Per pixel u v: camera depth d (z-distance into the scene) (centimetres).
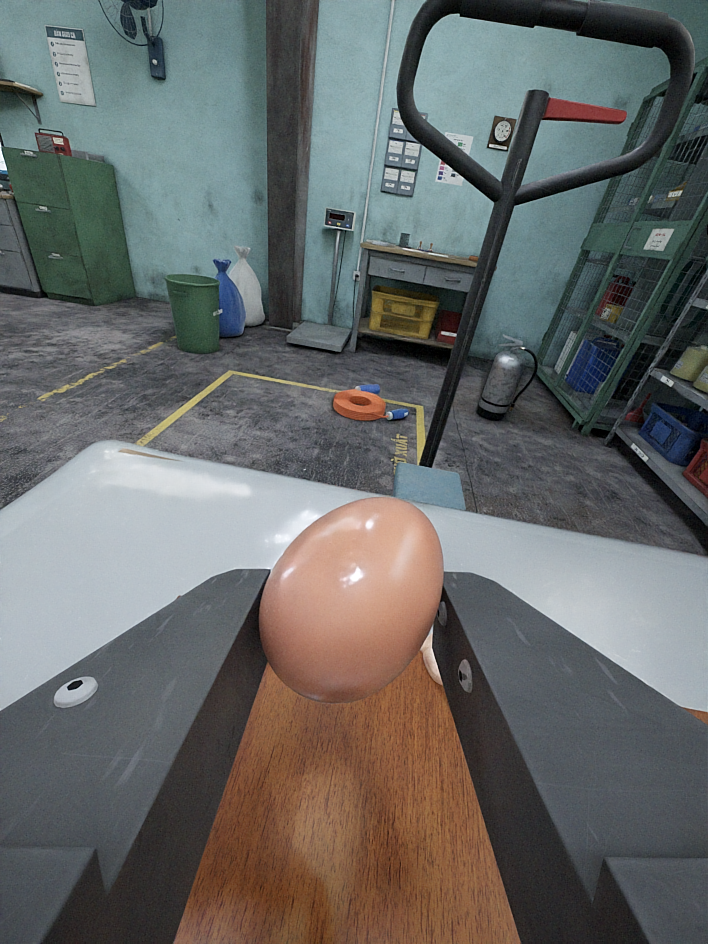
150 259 342.7
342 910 21.8
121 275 338.7
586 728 5.4
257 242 322.9
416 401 239.6
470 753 7.2
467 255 306.8
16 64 274.9
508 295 319.0
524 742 5.2
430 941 21.2
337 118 269.4
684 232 171.5
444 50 242.3
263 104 270.5
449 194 285.6
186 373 225.5
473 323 69.3
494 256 62.9
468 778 28.3
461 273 265.3
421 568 8.4
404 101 53.7
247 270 307.6
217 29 250.9
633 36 47.1
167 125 284.9
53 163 258.3
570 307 289.0
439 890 23.1
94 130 292.6
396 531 8.6
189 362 240.8
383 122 267.2
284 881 22.5
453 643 8.5
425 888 23.1
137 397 191.6
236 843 23.6
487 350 347.1
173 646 7.1
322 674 7.5
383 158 278.9
